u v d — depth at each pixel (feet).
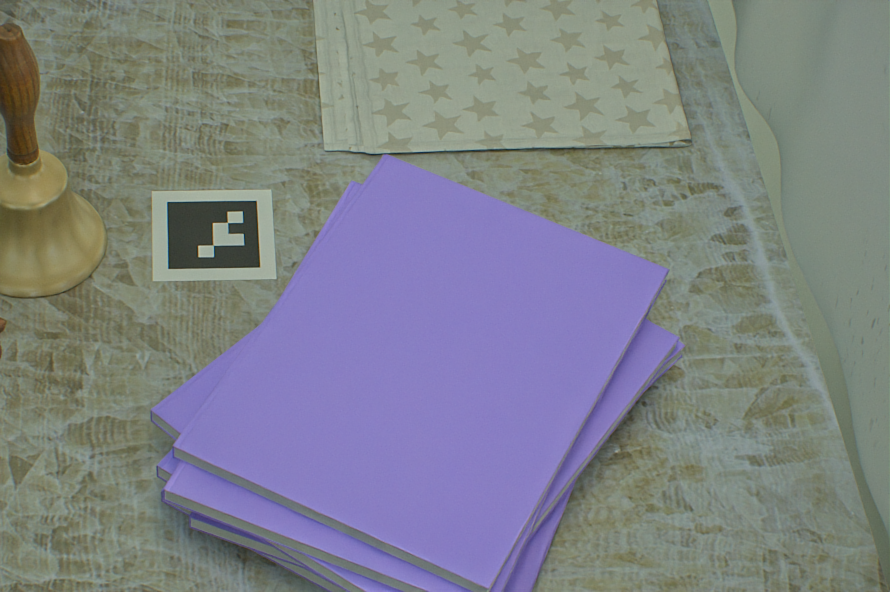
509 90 4.224
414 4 4.365
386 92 4.191
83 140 4.058
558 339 3.602
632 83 4.268
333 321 3.586
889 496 3.599
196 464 3.404
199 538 3.499
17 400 3.648
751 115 6.577
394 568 3.314
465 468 3.412
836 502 3.656
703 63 4.345
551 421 3.488
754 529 3.605
